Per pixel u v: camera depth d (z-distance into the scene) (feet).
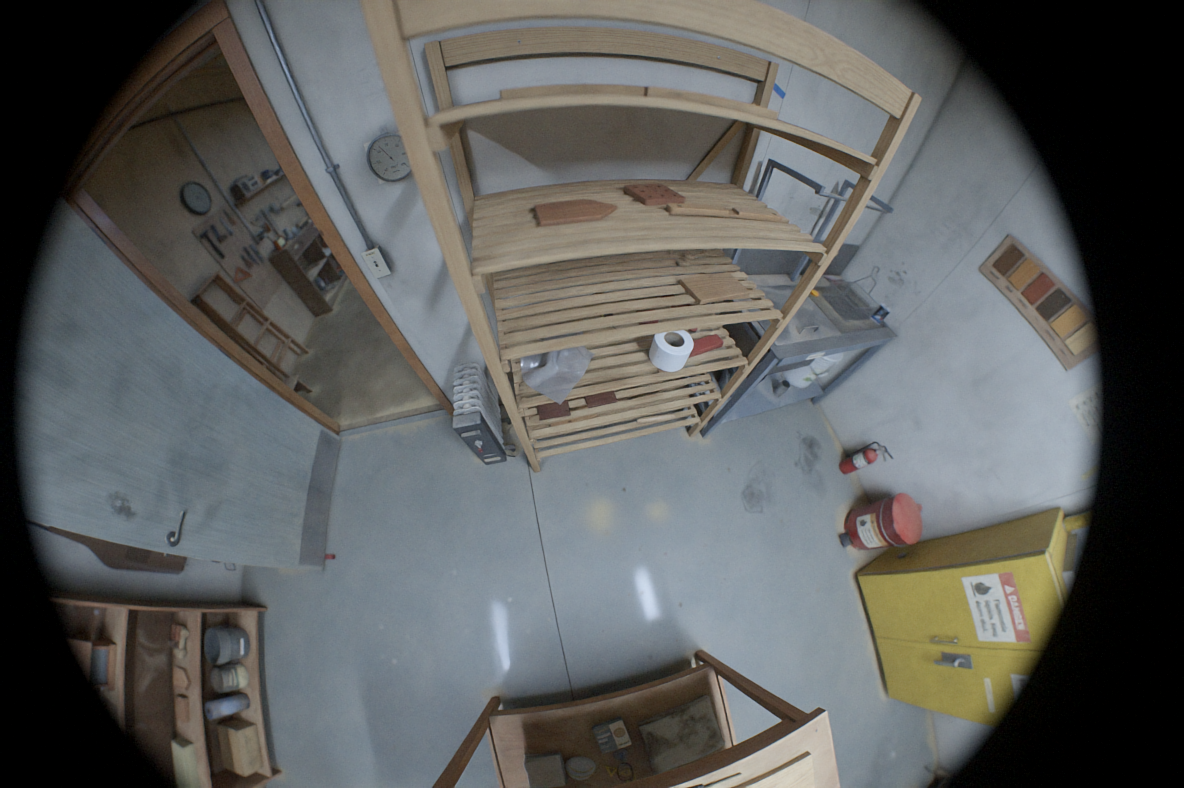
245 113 3.910
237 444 3.141
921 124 1.398
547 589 4.316
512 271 3.169
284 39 0.731
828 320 3.529
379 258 2.729
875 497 4.219
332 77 1.166
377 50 0.542
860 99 1.462
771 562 4.164
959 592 1.543
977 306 1.792
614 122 2.085
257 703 2.468
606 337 2.517
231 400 3.118
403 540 4.794
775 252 3.744
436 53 1.241
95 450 0.972
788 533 4.388
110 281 1.071
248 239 5.380
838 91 1.472
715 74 1.615
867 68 0.544
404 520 5.001
